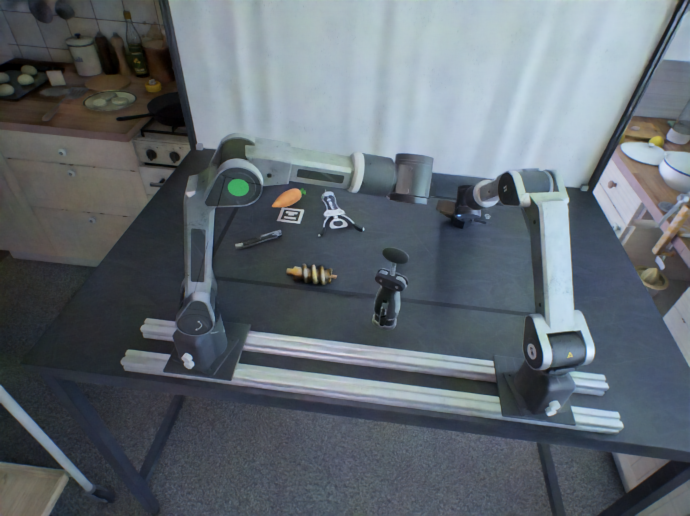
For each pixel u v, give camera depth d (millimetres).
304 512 1474
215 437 1646
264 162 557
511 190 745
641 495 951
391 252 805
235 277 1026
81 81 1993
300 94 1311
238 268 1049
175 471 1548
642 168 1676
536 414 764
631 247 1699
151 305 949
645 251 1705
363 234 1173
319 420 1719
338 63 1240
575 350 697
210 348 780
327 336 913
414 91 1268
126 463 1195
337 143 1410
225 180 545
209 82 1319
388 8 1134
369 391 789
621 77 1182
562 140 1316
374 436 1684
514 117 1287
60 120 1701
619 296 1051
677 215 1341
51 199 1922
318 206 1257
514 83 1221
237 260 1070
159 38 2029
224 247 1103
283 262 1074
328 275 1002
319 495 1516
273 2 1155
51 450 1189
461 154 1387
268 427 1687
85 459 1562
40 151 1754
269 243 1124
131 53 1986
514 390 796
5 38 2101
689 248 1317
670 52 1747
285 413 1733
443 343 916
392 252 805
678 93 1975
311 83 1285
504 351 910
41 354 843
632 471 1477
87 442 1606
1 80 1910
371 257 1105
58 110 1764
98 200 1897
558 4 1088
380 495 1527
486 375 839
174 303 956
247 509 1471
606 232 1241
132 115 1768
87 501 1462
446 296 1018
